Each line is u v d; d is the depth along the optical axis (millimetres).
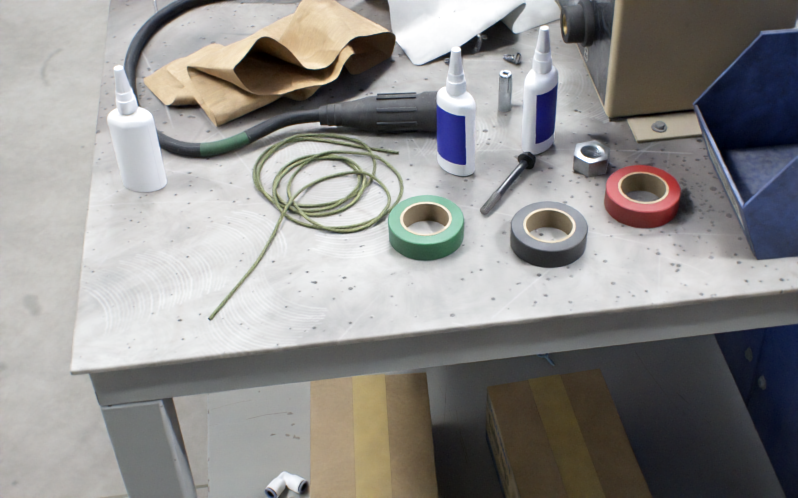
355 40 1226
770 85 1028
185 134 1114
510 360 1781
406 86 1164
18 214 2398
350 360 945
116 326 930
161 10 1255
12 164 2520
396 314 933
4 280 2255
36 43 2871
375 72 1183
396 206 1001
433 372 1766
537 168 1065
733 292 943
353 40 1226
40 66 2796
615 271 964
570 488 1473
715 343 1798
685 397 1720
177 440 1014
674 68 1080
